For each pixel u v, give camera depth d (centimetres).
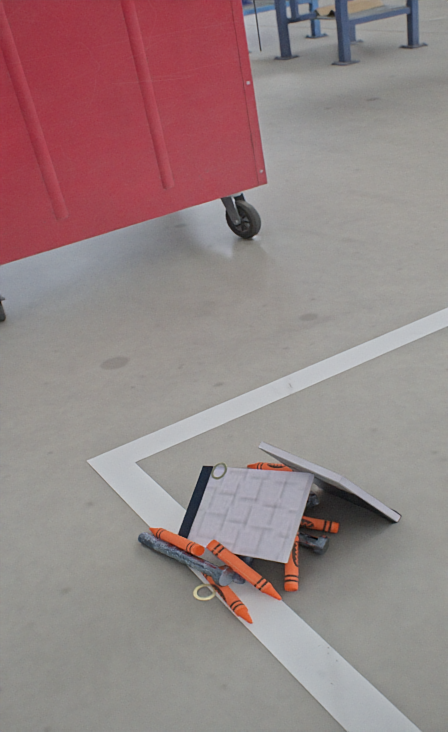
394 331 134.4
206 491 95.4
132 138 154.0
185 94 155.7
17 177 145.7
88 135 149.1
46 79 140.5
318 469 82.9
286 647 79.9
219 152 165.5
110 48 144.0
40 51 137.9
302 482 85.8
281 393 121.7
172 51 150.3
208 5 150.0
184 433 115.5
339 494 94.7
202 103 158.5
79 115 146.5
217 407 120.5
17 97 139.3
